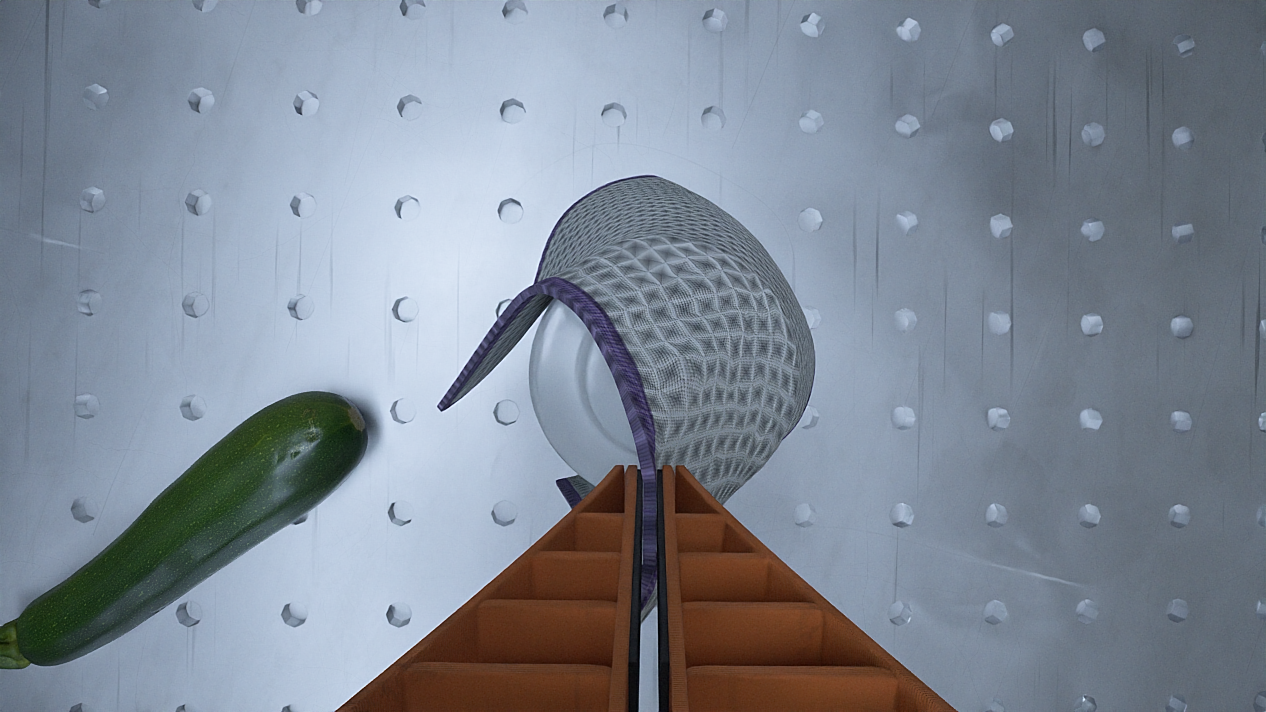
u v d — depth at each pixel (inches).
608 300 8.23
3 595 17.08
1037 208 18.67
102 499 17.23
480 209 17.82
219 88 17.48
